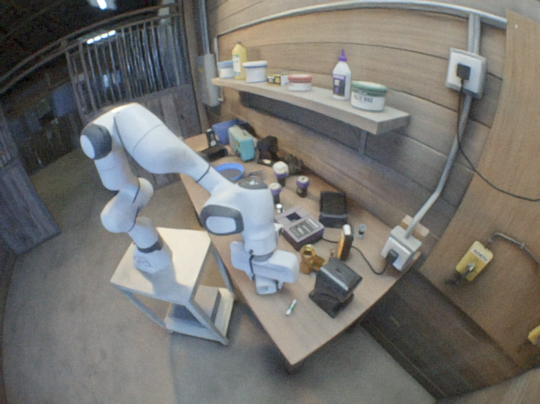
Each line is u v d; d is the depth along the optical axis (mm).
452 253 558
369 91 511
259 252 525
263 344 1223
